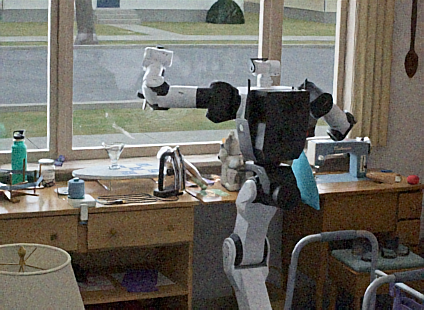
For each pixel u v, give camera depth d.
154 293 4.415
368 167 5.395
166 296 4.433
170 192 4.405
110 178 4.448
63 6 4.627
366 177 5.053
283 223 5.114
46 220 4.120
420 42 5.374
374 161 5.403
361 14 5.150
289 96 3.900
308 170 4.622
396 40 5.309
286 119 3.912
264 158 3.946
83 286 4.468
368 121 5.280
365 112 5.281
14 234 4.076
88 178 4.755
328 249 5.259
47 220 4.122
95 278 4.588
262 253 4.282
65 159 4.781
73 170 4.637
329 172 5.141
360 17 5.155
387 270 4.510
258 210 4.181
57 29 4.658
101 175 4.450
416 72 5.401
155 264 4.840
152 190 4.525
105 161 4.814
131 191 4.491
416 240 4.956
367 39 5.198
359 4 5.162
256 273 4.293
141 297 4.384
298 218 4.954
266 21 5.081
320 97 4.066
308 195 4.616
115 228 4.251
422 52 5.392
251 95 3.958
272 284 5.099
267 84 4.060
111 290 4.432
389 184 4.905
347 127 4.273
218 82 3.959
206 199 4.474
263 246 4.274
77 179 4.193
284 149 3.963
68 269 2.037
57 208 4.139
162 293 4.422
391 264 4.514
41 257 2.160
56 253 2.133
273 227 5.230
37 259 2.165
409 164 5.502
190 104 3.972
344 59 5.309
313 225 4.808
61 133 4.746
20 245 2.144
